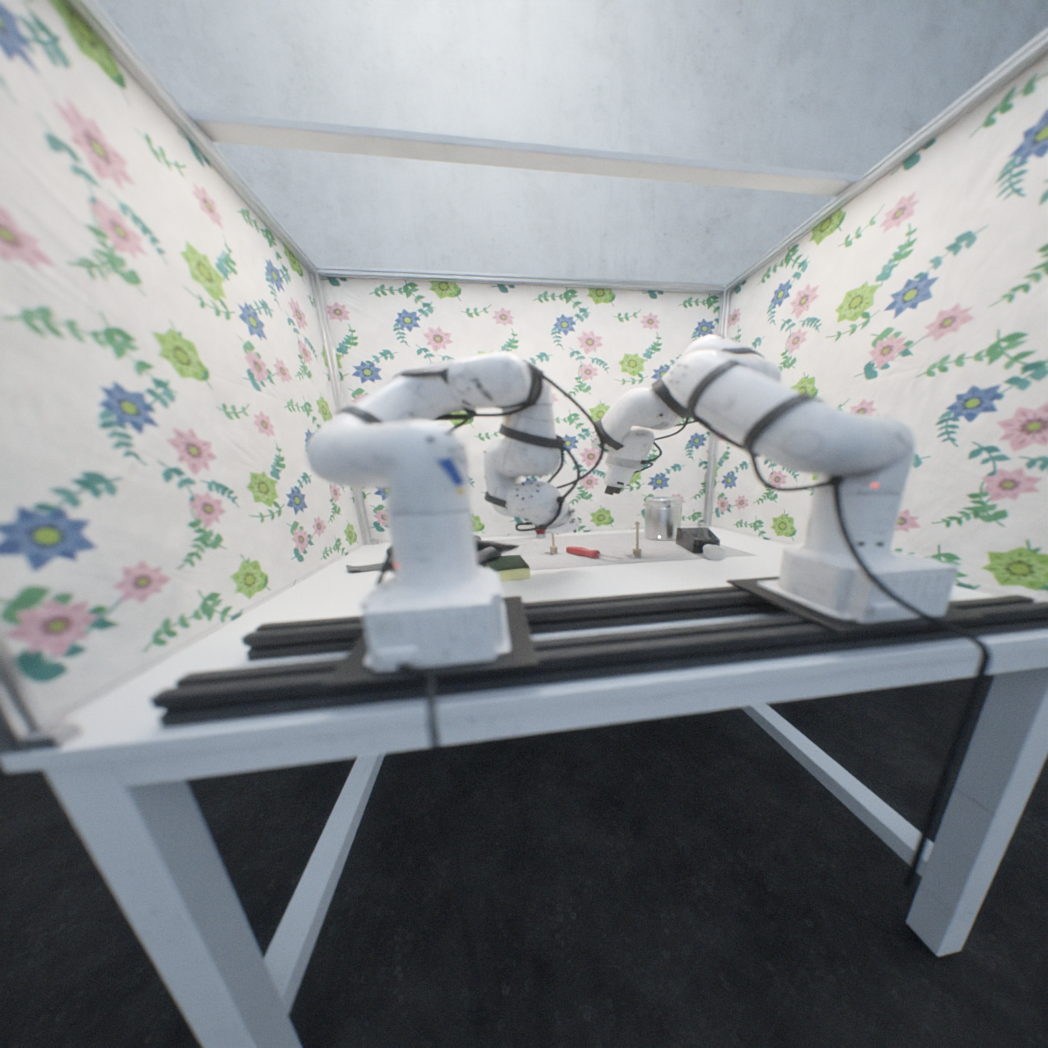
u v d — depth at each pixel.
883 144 1.038
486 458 0.567
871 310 0.661
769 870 0.747
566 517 0.615
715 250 1.052
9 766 0.273
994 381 0.511
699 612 0.472
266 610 0.555
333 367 0.923
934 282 0.567
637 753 1.064
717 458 1.143
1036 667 0.433
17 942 0.665
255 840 0.840
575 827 0.849
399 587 0.343
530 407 0.501
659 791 0.937
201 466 0.487
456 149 0.564
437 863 0.779
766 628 0.388
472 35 0.851
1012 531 0.507
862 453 0.329
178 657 0.414
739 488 1.055
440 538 0.322
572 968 0.609
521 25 0.858
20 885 0.760
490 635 0.312
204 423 0.499
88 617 0.338
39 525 0.308
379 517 1.061
